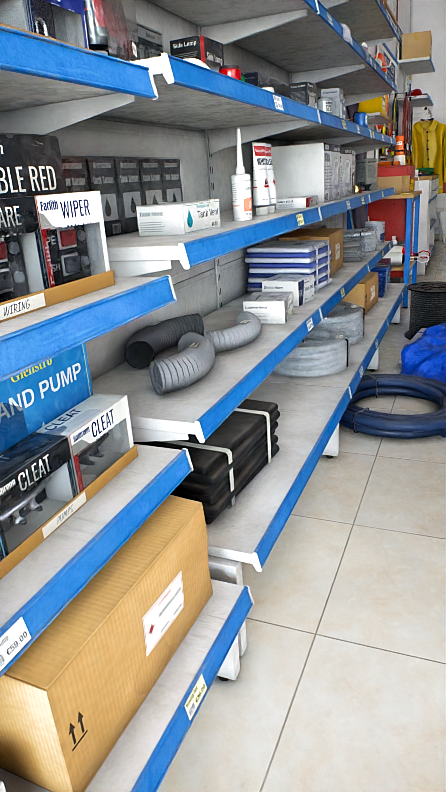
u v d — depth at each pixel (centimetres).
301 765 96.3
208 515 118.6
